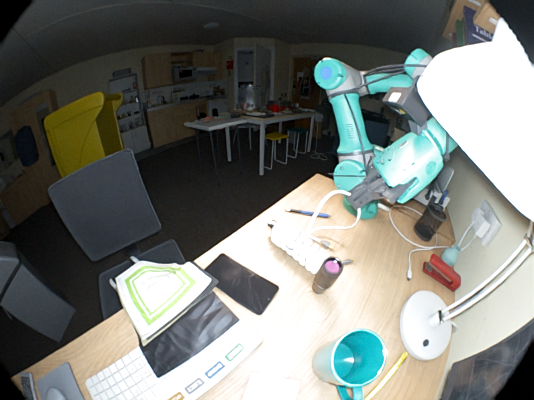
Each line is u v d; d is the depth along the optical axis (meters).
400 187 0.191
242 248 0.389
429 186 0.506
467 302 0.116
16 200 0.938
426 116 0.135
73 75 1.340
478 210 0.234
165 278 0.309
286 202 0.529
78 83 1.536
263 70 3.025
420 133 0.166
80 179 0.390
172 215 1.561
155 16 1.126
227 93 3.886
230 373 0.179
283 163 2.486
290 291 0.304
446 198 0.428
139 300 0.257
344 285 0.306
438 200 0.460
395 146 0.220
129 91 2.366
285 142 3.343
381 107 2.791
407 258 0.338
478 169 0.295
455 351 0.108
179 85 3.371
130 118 2.880
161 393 0.121
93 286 0.840
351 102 0.292
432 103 0.082
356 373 0.142
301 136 3.784
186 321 0.230
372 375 0.108
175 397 0.121
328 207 0.512
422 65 0.125
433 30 0.572
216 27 1.983
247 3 1.266
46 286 0.433
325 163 2.571
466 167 0.399
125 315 0.227
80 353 0.119
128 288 0.273
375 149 0.382
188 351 0.190
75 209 0.403
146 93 2.882
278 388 0.154
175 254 0.681
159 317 0.237
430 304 0.208
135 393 0.104
